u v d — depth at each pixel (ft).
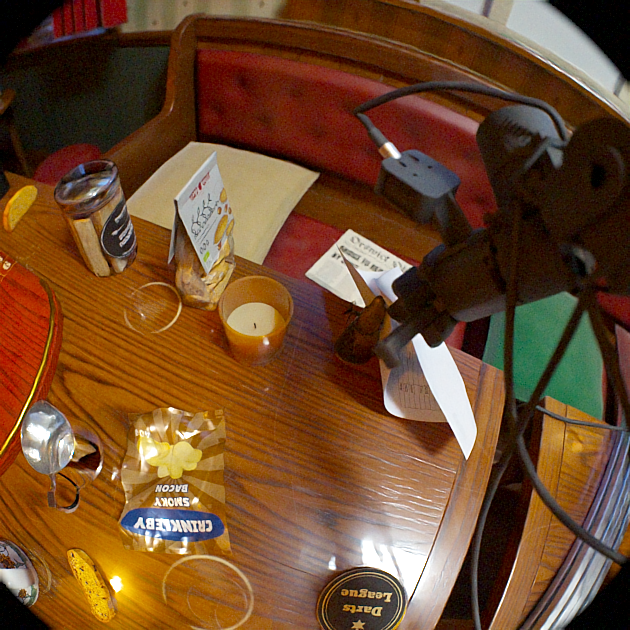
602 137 0.312
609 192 0.311
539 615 0.815
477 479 1.199
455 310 0.776
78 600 0.756
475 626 0.656
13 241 1.510
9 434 0.943
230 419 1.230
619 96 1.650
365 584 0.943
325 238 3.006
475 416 1.340
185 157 2.804
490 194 2.583
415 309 0.832
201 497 0.998
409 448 1.248
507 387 0.595
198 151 2.857
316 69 2.357
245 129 3.045
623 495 1.029
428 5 1.724
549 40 1.733
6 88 3.709
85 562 0.820
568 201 0.395
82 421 1.022
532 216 0.533
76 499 0.919
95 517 0.955
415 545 1.053
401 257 3.004
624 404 0.345
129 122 3.841
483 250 0.650
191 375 1.294
